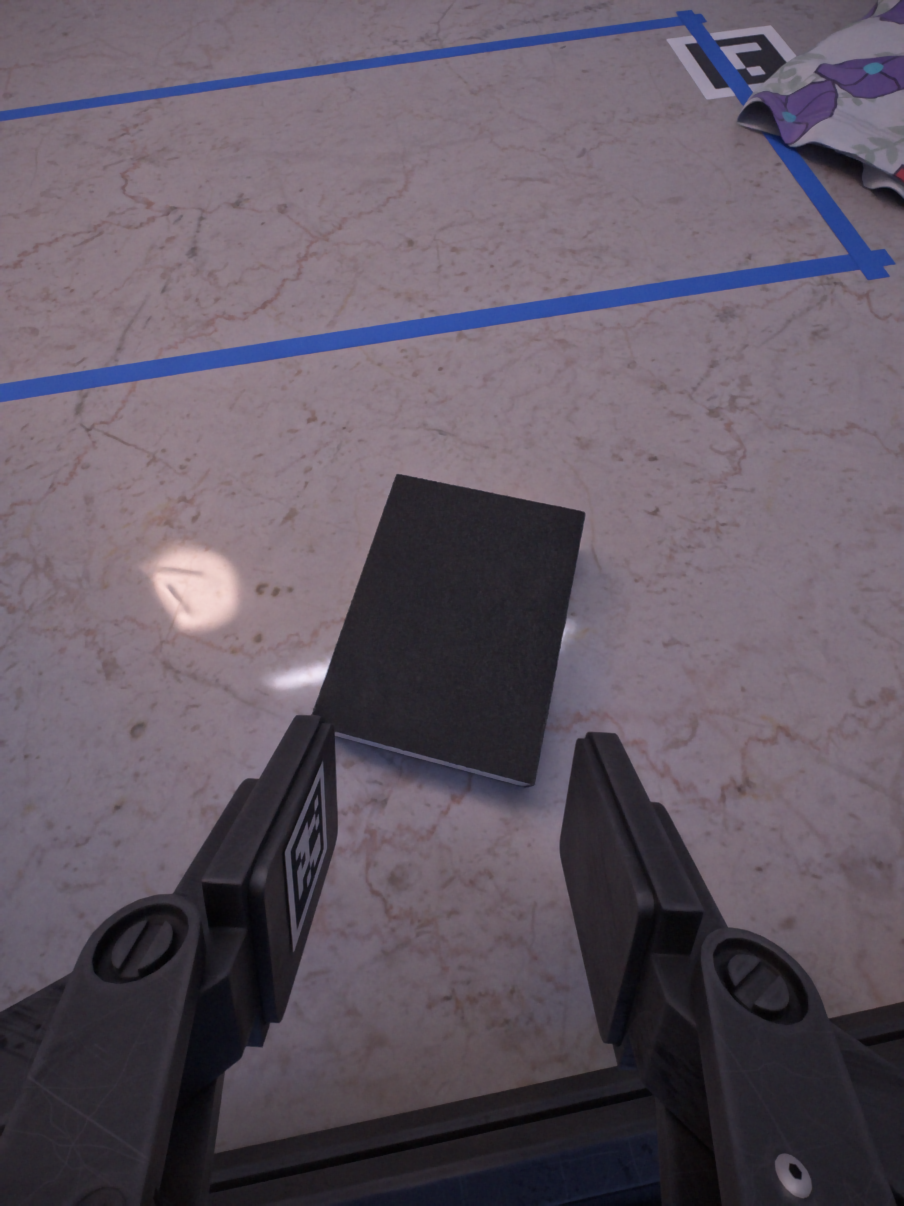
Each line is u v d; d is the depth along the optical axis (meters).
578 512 0.188
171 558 0.215
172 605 0.207
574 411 0.238
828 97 0.298
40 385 0.252
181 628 0.204
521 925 0.163
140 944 0.057
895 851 0.168
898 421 0.231
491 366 0.249
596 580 0.206
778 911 0.163
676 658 0.194
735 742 0.182
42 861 0.174
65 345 0.262
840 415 0.233
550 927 0.163
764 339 0.251
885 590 0.201
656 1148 0.120
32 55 0.369
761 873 0.167
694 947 0.065
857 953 0.158
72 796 0.181
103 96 0.346
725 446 0.228
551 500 0.221
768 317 0.256
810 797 0.175
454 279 0.272
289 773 0.080
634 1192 0.121
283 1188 0.124
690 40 0.352
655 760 0.181
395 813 0.176
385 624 0.174
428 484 0.194
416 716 0.163
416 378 0.248
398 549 0.185
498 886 0.168
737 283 0.265
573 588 0.205
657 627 0.198
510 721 0.161
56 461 0.235
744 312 0.258
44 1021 0.053
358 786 0.180
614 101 0.328
